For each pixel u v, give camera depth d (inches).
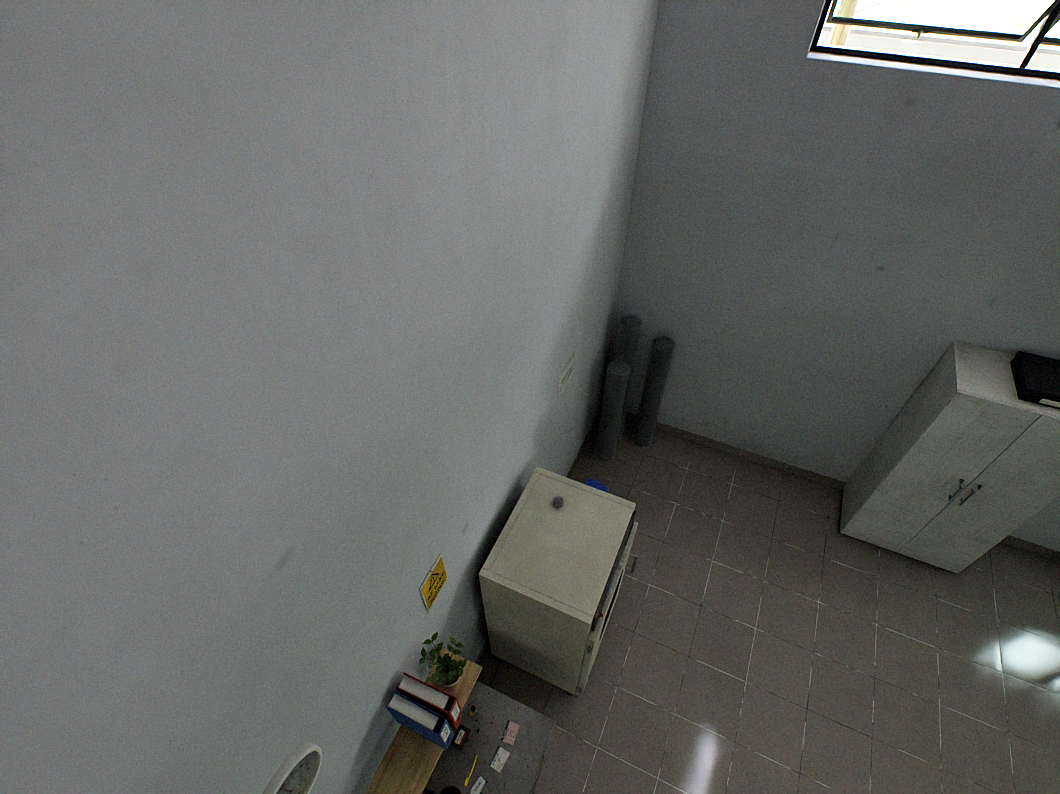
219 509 49.56
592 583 119.68
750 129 135.41
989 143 117.90
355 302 58.27
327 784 90.41
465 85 64.59
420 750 105.15
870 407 174.36
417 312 70.47
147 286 37.23
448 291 76.32
